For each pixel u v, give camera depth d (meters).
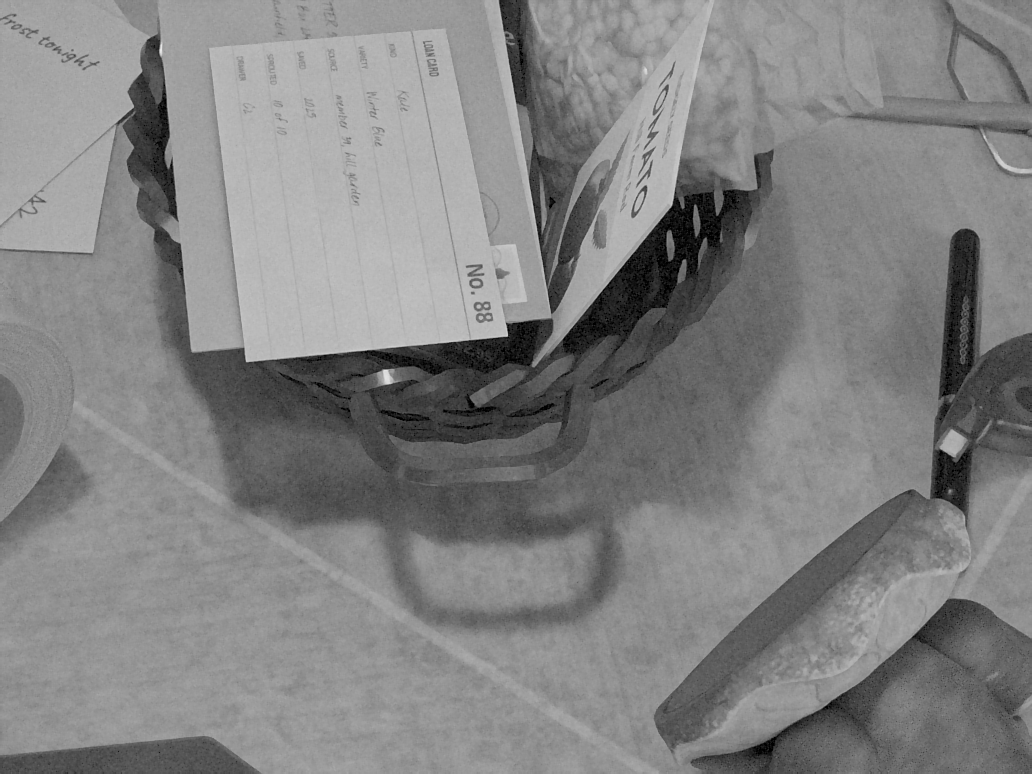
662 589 0.754
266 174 0.741
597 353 0.715
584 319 0.809
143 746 0.712
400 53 0.776
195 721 0.721
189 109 0.758
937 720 0.636
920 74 0.888
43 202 0.834
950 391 0.788
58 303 0.811
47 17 0.884
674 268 0.809
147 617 0.741
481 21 0.787
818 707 0.635
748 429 0.791
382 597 0.748
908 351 0.812
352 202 0.736
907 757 0.634
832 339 0.814
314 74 0.768
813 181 0.855
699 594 0.753
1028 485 0.781
